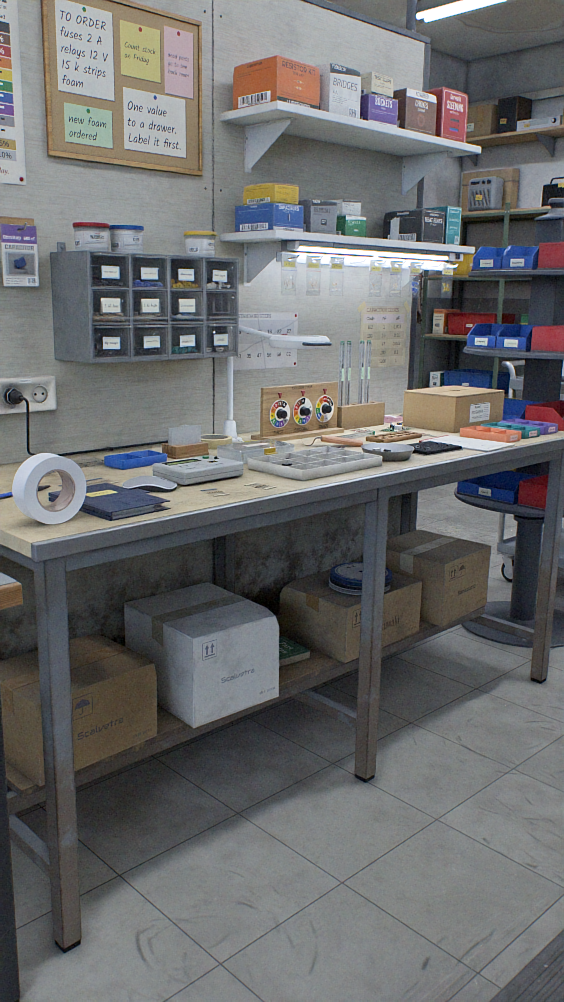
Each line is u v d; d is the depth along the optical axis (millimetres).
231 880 1776
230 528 1670
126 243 1967
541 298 2904
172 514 1540
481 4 4532
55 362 2026
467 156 5915
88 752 1787
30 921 1652
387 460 2067
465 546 2717
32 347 1979
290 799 2066
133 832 1930
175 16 2068
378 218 2711
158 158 2110
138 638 2091
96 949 1584
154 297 2055
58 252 1936
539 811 2031
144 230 2129
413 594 2488
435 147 2562
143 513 1536
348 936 1624
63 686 1463
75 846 1542
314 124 2247
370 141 2479
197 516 1562
